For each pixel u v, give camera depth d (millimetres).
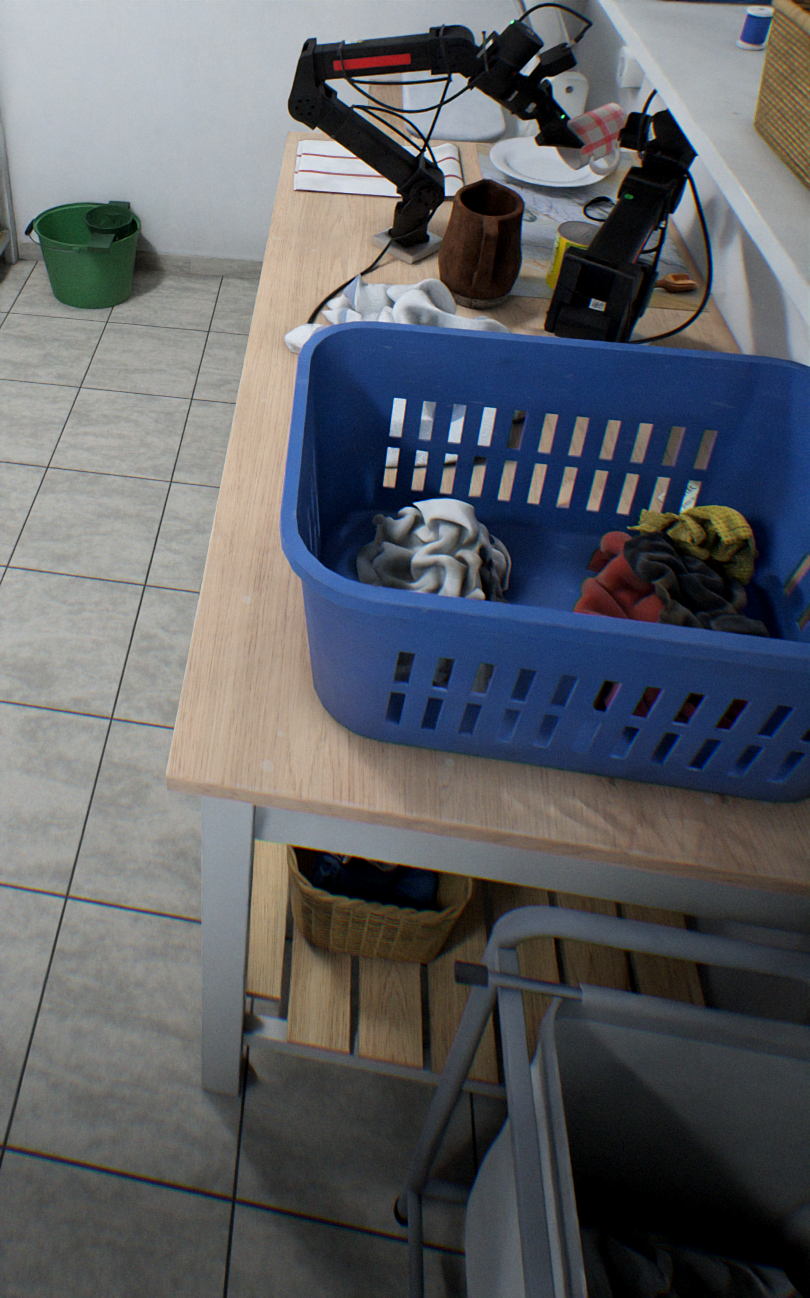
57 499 2401
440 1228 1281
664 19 1168
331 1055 1298
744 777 861
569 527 1147
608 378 1053
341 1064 1308
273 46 2804
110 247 2957
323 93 1599
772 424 1037
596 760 886
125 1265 1255
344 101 2858
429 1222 1286
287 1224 1286
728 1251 1054
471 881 1282
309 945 1380
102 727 1886
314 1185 1318
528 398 1081
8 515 2357
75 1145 1356
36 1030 1470
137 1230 1283
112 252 2972
